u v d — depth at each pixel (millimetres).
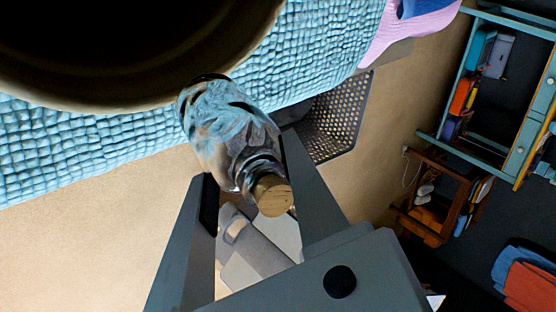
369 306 67
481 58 2476
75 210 1244
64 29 281
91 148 471
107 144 483
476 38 2403
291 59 645
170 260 131
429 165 2991
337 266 74
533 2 2431
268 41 592
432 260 3624
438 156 3034
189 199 159
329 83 755
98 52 275
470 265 3407
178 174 1478
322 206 116
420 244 3742
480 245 3274
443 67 2733
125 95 245
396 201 3317
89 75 254
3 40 217
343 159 2336
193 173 1530
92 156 477
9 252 1141
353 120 1669
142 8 320
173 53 292
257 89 622
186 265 125
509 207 2986
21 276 1204
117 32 300
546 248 2861
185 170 1494
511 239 3052
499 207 3047
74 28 288
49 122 422
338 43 713
